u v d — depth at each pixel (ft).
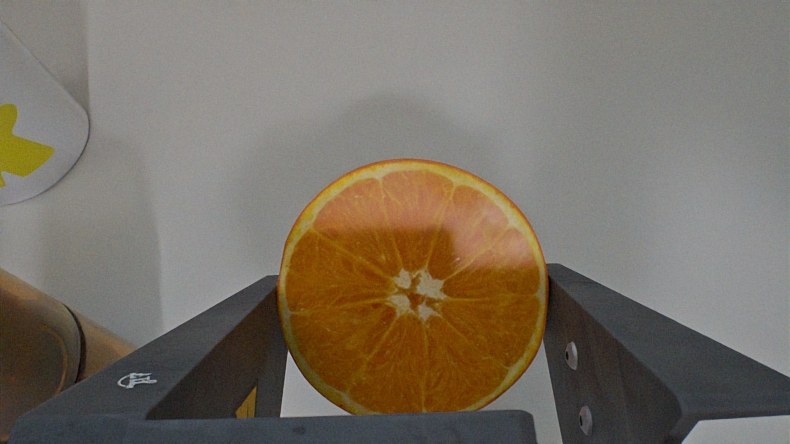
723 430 0.774
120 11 1.379
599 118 1.033
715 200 0.928
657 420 0.287
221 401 0.373
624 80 1.063
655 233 0.917
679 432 0.273
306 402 0.878
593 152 1.003
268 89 1.187
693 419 0.263
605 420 0.371
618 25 1.126
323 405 0.872
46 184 1.137
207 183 1.099
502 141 1.042
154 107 1.213
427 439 0.242
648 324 0.368
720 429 0.775
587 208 0.956
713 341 0.333
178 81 1.238
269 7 1.303
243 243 1.025
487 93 1.097
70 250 1.076
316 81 1.177
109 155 1.170
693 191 0.941
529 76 1.100
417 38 1.190
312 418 0.251
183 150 1.146
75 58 1.325
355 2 1.268
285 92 1.176
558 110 1.054
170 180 1.116
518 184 0.996
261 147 1.119
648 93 1.042
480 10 1.200
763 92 1.007
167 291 1.004
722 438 0.769
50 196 1.144
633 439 0.322
